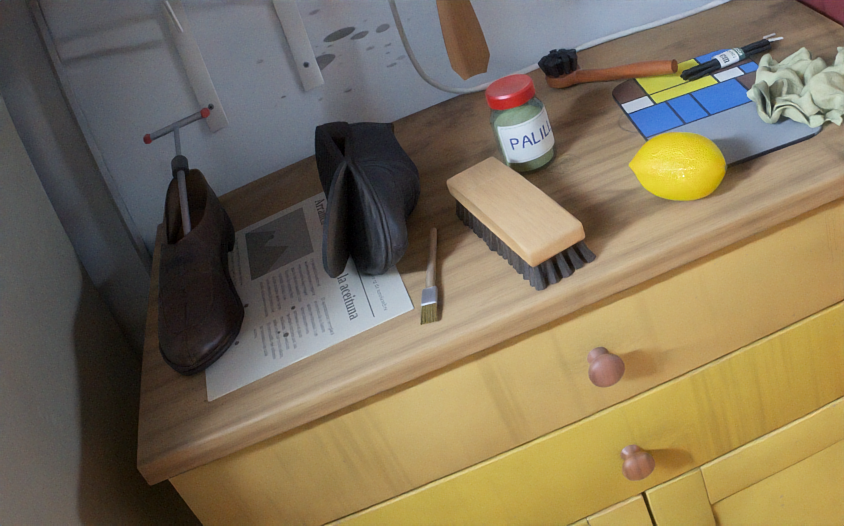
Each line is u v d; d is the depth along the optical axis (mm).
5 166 786
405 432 764
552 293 747
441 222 866
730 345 865
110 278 1017
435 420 771
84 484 728
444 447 788
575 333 787
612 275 759
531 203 782
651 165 789
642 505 921
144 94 943
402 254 767
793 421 958
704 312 833
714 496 959
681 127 914
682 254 777
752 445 944
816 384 939
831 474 1031
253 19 964
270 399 701
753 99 896
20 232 783
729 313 846
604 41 1125
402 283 795
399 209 782
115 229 995
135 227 996
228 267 878
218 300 774
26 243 791
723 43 1061
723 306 839
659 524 946
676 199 802
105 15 880
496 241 805
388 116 1089
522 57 1125
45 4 838
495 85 883
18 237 774
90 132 922
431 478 798
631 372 832
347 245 831
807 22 1068
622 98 988
